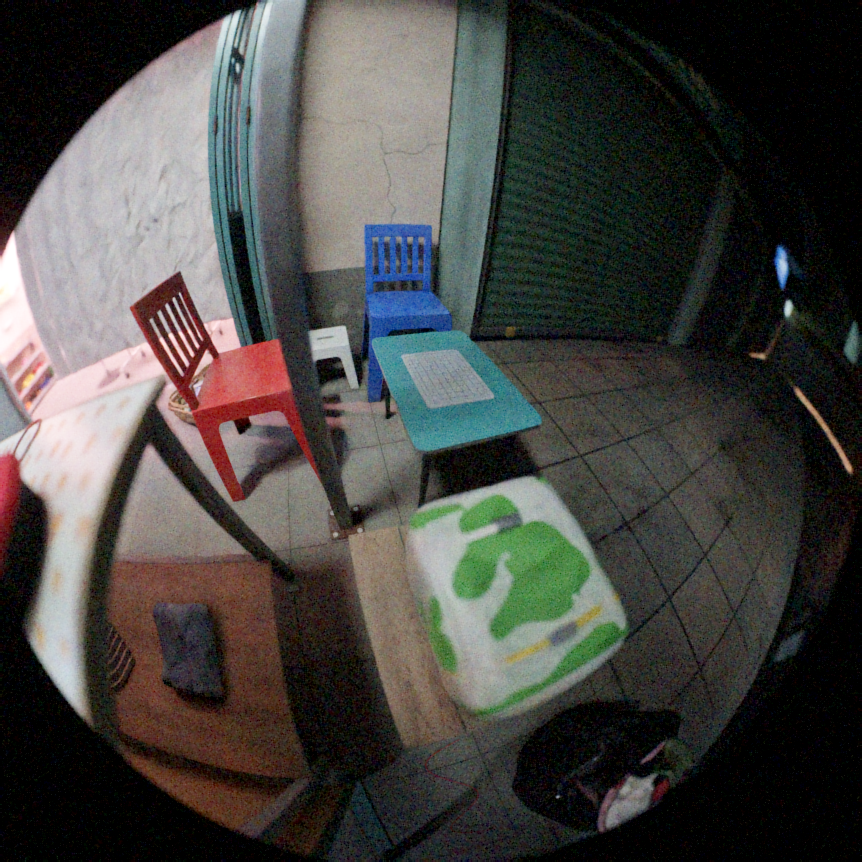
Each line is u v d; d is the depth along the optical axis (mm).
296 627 635
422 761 363
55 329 730
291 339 415
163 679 259
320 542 853
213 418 696
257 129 177
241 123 442
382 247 1234
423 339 1079
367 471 1083
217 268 1210
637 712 263
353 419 1288
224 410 699
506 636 323
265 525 868
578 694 482
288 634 614
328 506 956
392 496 1010
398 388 838
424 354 988
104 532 125
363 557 703
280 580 736
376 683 544
